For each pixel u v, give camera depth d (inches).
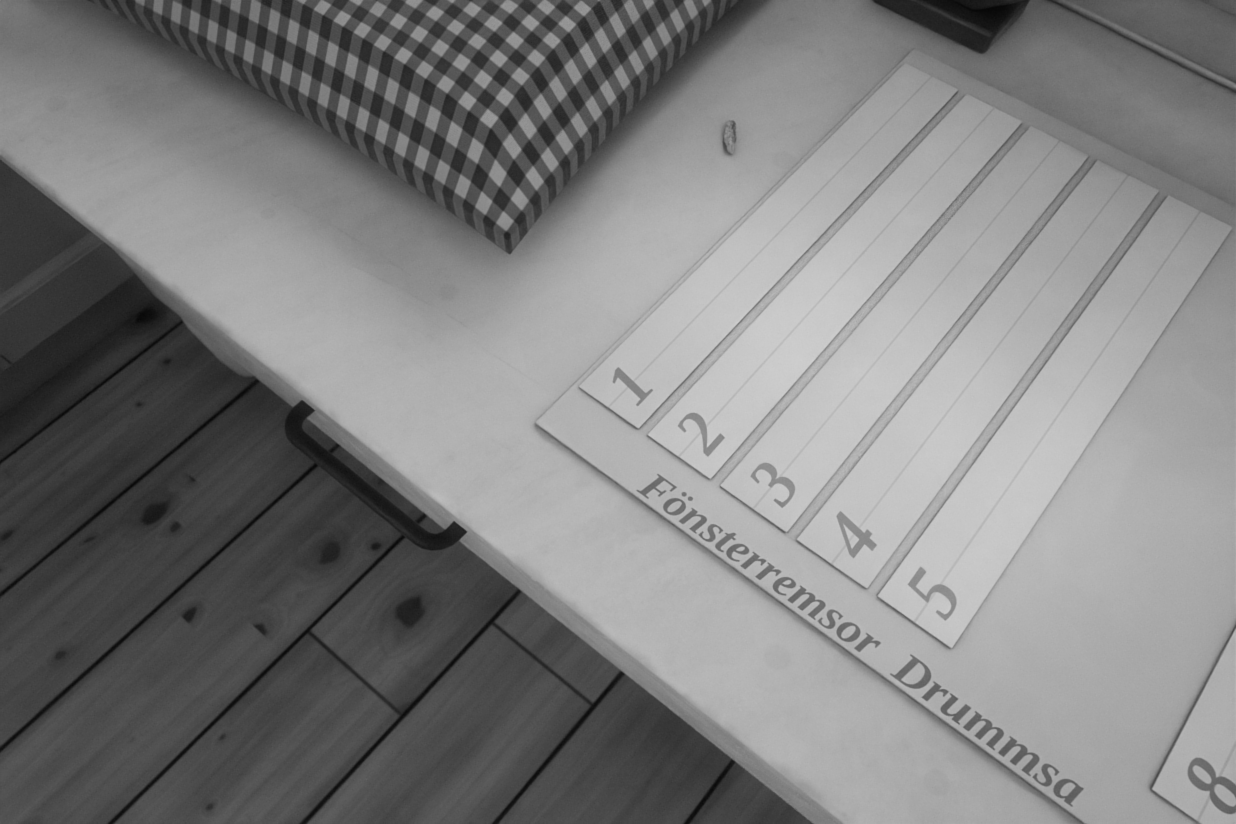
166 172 18.22
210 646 31.42
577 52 15.14
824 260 17.03
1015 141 18.60
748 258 17.04
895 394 15.68
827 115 19.11
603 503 14.91
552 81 14.89
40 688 30.71
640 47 16.12
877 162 18.21
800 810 21.54
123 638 31.59
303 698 30.63
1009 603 14.01
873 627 13.82
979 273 16.92
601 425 15.41
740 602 14.14
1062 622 13.87
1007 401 15.70
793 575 14.20
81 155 18.42
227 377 36.50
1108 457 15.21
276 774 29.49
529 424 15.58
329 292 16.85
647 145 18.65
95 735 30.01
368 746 29.92
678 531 14.69
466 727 30.23
